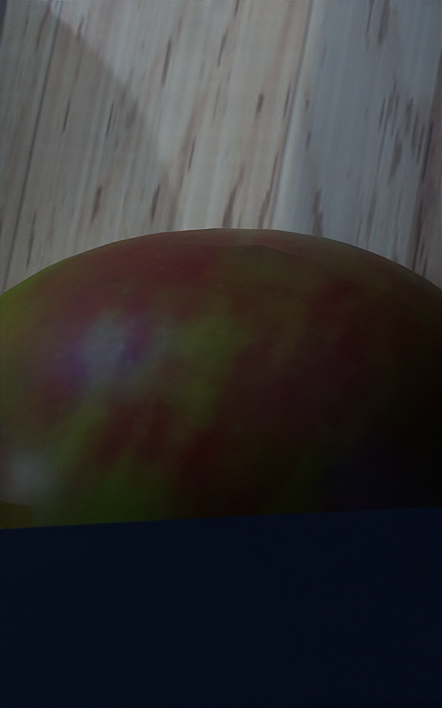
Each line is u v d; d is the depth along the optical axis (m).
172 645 0.121
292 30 0.286
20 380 0.188
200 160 0.289
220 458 0.177
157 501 0.175
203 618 0.124
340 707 0.114
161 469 0.177
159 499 0.176
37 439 0.182
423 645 0.119
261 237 0.205
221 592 0.126
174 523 0.135
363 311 0.192
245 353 0.184
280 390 0.181
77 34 0.303
